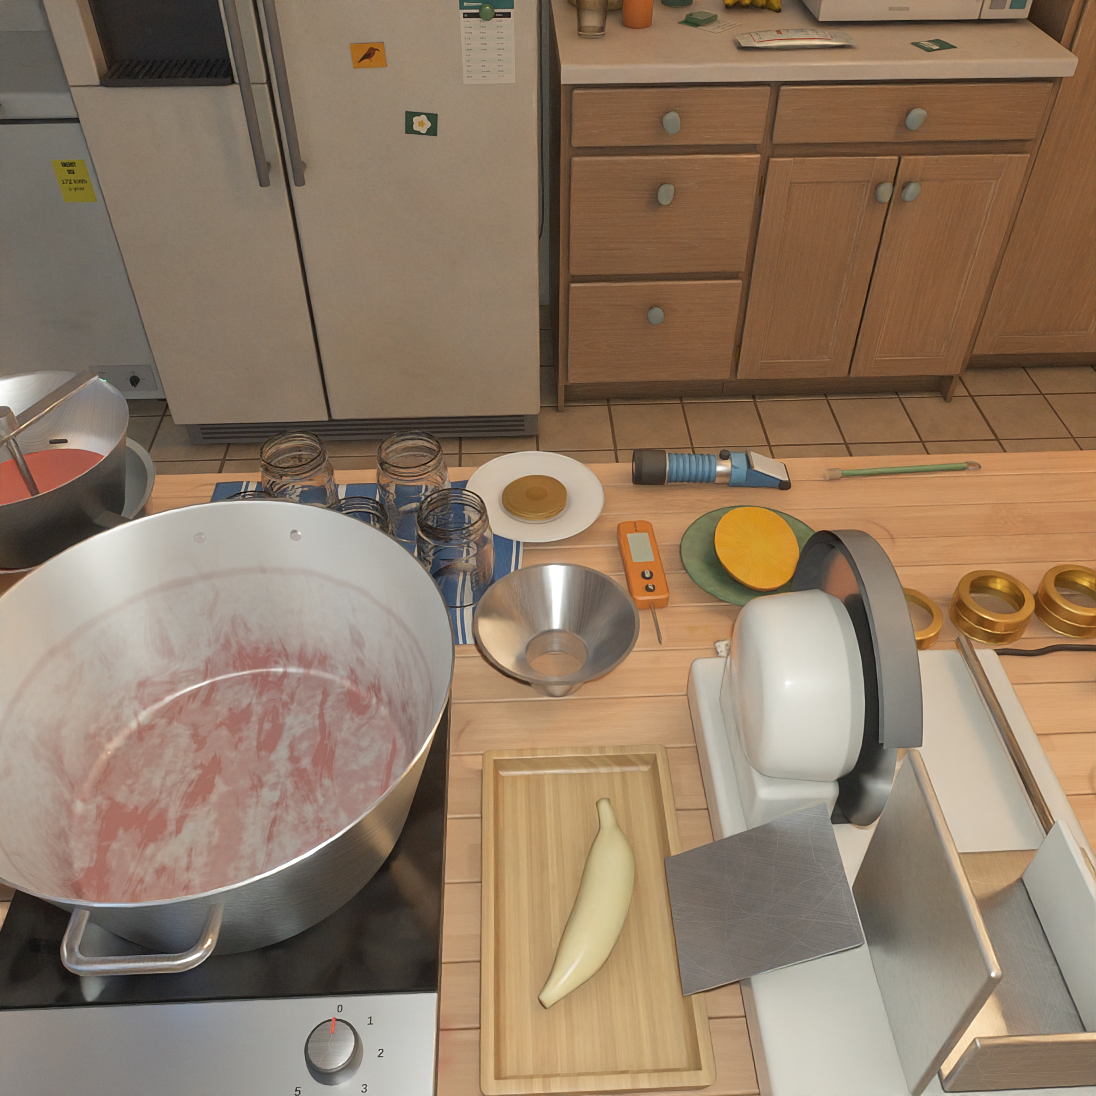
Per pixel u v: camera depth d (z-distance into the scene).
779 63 2.098
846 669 0.627
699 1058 0.644
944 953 0.528
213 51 2.005
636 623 0.852
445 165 2.076
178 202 2.104
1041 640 0.932
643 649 0.925
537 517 1.038
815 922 0.629
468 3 1.871
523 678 0.808
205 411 2.462
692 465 1.077
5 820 0.633
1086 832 0.785
